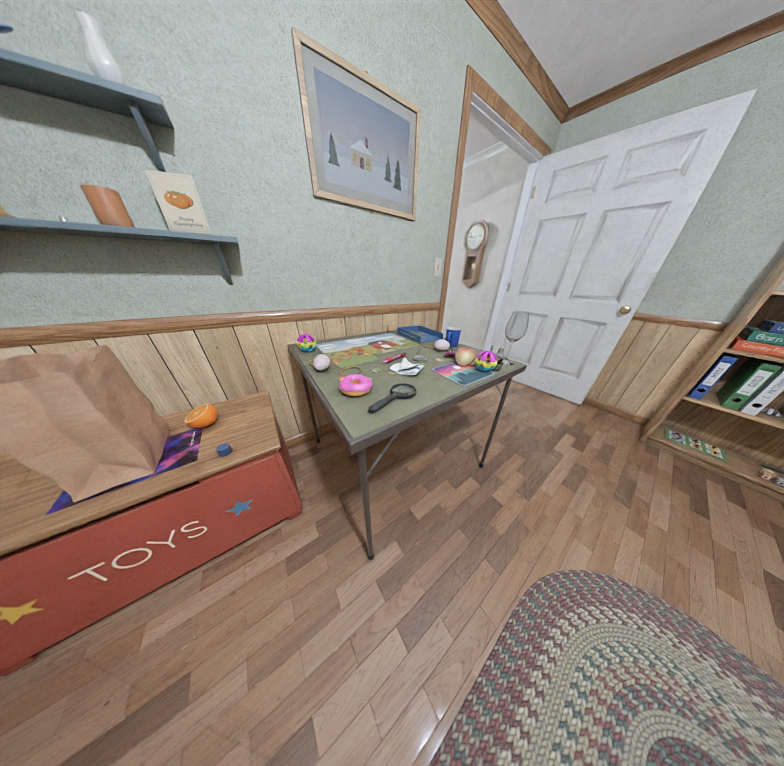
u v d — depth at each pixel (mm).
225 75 604
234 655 576
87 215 569
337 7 670
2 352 575
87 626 606
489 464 1241
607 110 1345
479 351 1009
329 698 521
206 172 666
